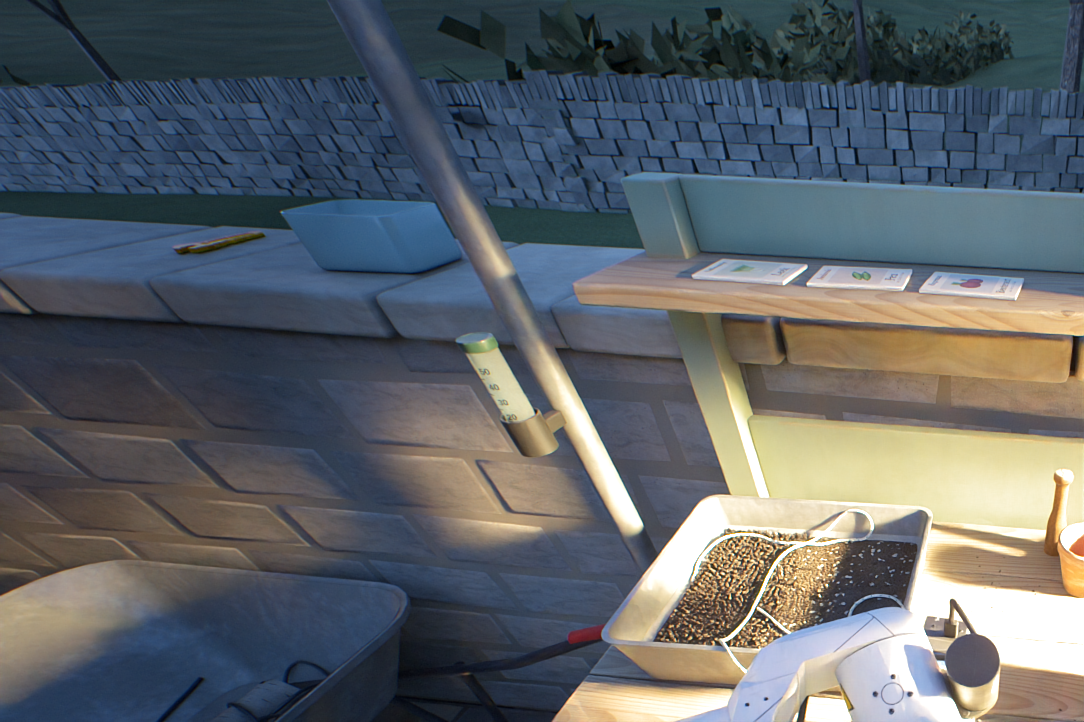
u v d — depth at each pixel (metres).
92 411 1.065
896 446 0.893
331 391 0.984
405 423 1.015
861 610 0.739
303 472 1.121
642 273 0.658
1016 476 0.909
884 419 0.919
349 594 1.236
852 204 0.676
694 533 0.795
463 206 0.658
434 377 0.947
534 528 1.167
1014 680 0.710
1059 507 0.828
